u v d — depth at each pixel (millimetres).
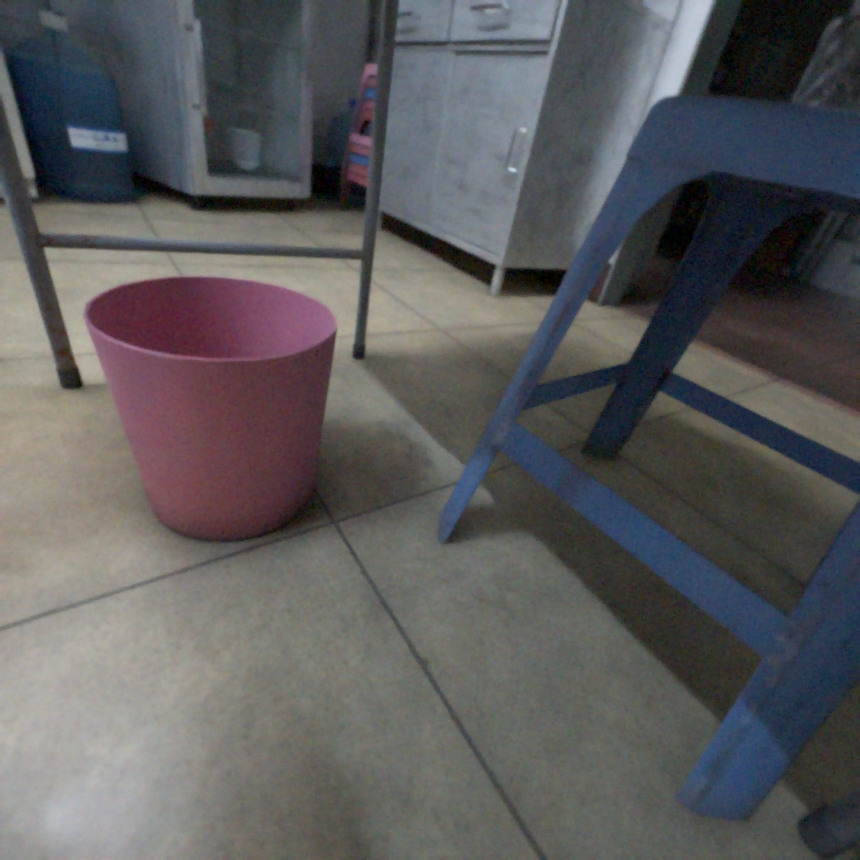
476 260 1902
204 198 1886
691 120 291
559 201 1395
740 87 4183
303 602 429
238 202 1954
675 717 405
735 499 729
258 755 322
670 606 513
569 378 543
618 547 579
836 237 3796
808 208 462
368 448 653
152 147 1623
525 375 414
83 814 280
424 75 1524
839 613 269
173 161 1591
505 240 1366
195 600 410
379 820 305
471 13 1288
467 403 826
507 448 436
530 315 1377
